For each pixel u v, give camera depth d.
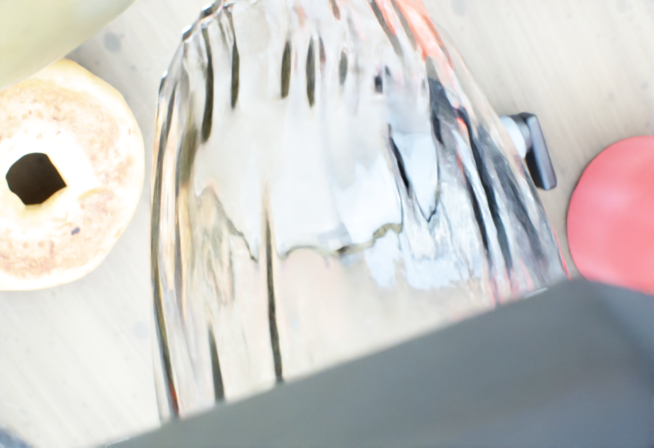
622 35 0.490
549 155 0.469
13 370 0.423
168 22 0.415
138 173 0.399
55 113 0.380
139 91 0.417
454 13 0.457
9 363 0.422
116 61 0.411
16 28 0.221
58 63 0.380
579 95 0.488
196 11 0.418
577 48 0.483
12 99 0.372
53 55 0.247
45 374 0.428
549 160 0.468
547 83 0.481
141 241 0.430
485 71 0.469
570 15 0.478
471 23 0.461
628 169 0.458
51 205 0.389
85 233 0.393
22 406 0.427
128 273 0.431
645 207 0.431
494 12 0.464
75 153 0.386
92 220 0.393
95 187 0.393
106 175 0.393
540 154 0.466
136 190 0.400
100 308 0.430
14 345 0.421
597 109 0.494
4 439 0.427
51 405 0.431
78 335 0.429
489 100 0.472
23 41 0.227
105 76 0.411
